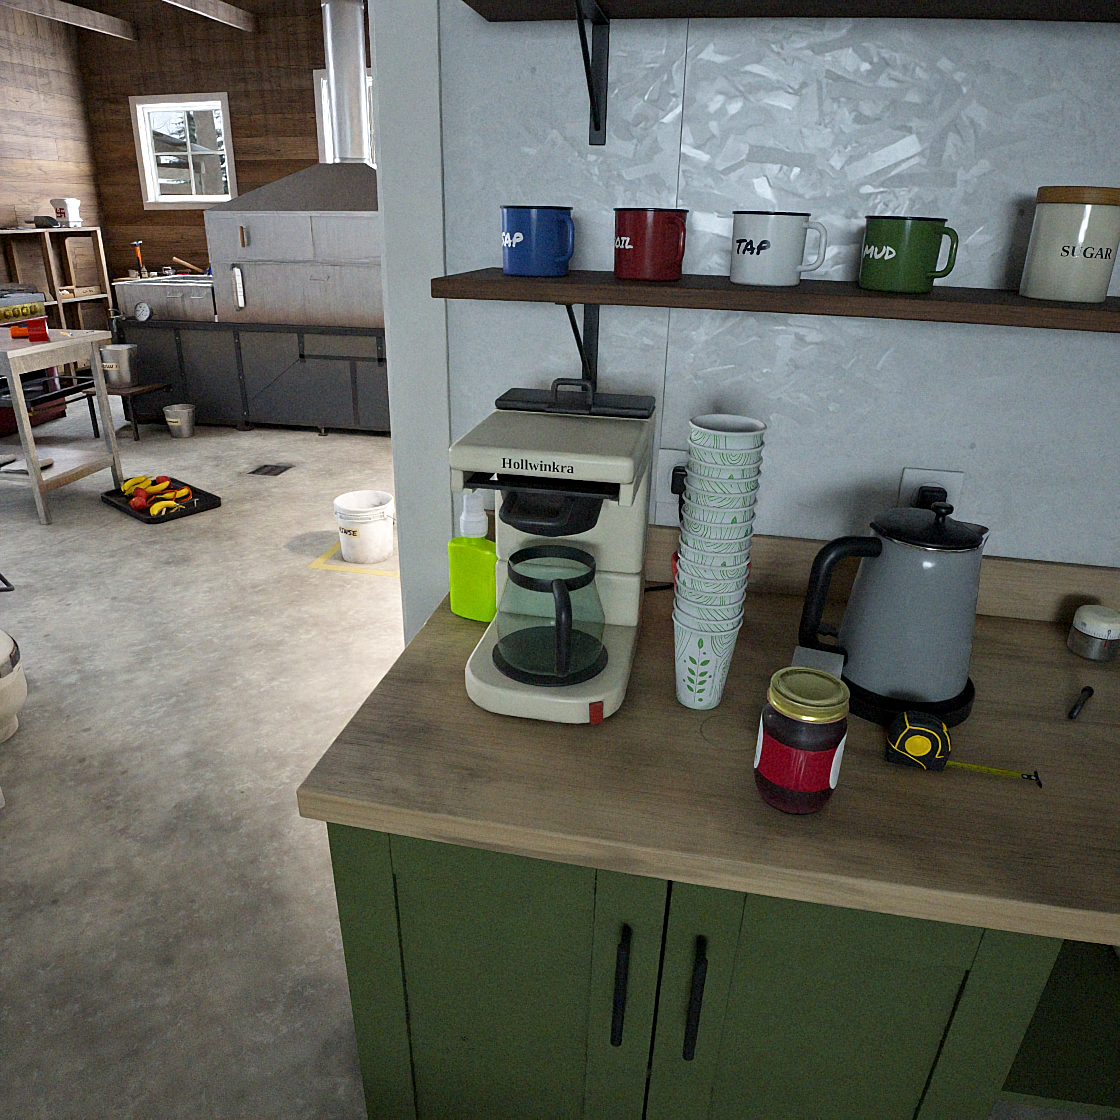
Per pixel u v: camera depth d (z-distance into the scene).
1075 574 1.118
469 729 0.887
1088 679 1.005
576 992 0.857
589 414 1.011
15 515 3.985
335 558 3.562
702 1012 0.819
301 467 4.817
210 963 1.618
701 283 0.927
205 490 4.393
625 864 0.736
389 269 1.159
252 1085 1.385
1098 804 0.783
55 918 1.704
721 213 1.052
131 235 7.685
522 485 0.817
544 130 1.056
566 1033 0.886
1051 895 0.673
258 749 2.285
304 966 1.620
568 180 1.075
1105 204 0.815
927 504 1.110
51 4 5.988
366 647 2.840
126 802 2.059
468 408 1.229
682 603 0.887
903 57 0.942
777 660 1.039
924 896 0.683
